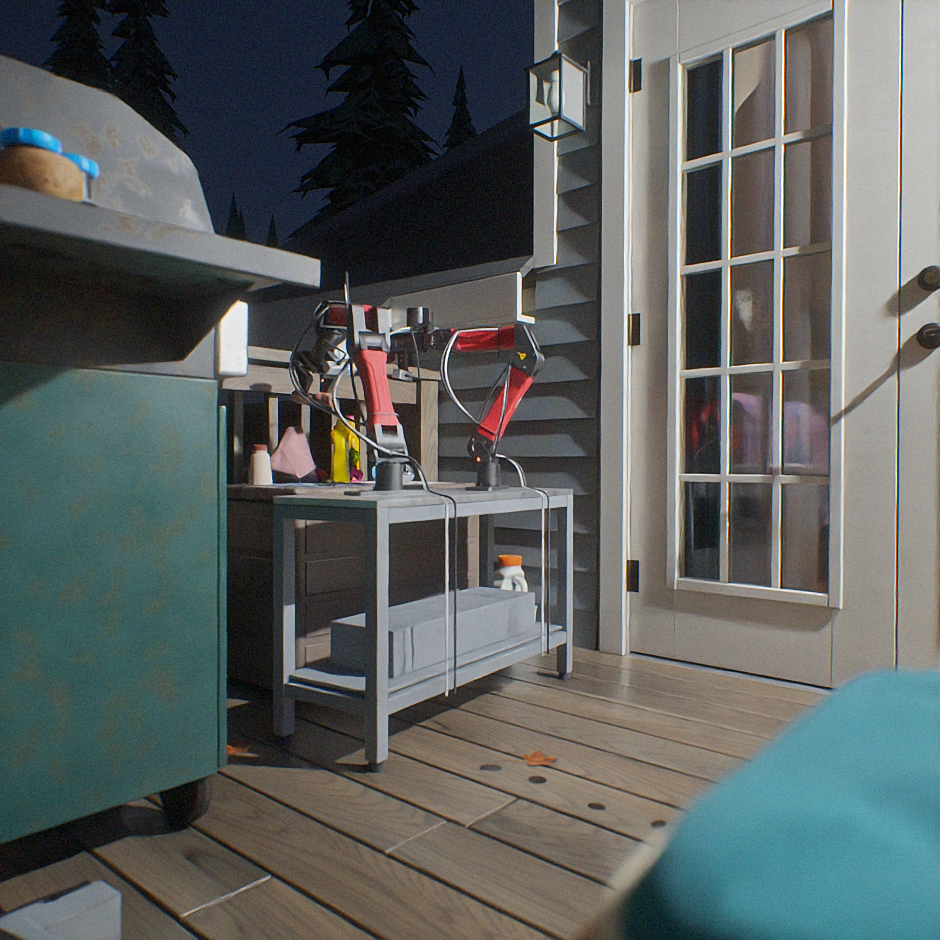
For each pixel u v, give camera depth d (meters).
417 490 1.778
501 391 2.074
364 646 1.693
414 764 1.572
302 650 1.952
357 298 3.215
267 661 2.007
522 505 1.974
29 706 1.060
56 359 1.081
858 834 0.207
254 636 2.053
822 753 0.271
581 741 1.705
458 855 1.209
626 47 2.440
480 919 1.040
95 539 1.123
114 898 0.966
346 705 1.569
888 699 0.330
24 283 1.050
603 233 2.495
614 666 2.334
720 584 2.268
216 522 1.265
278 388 2.476
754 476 2.211
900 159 1.965
